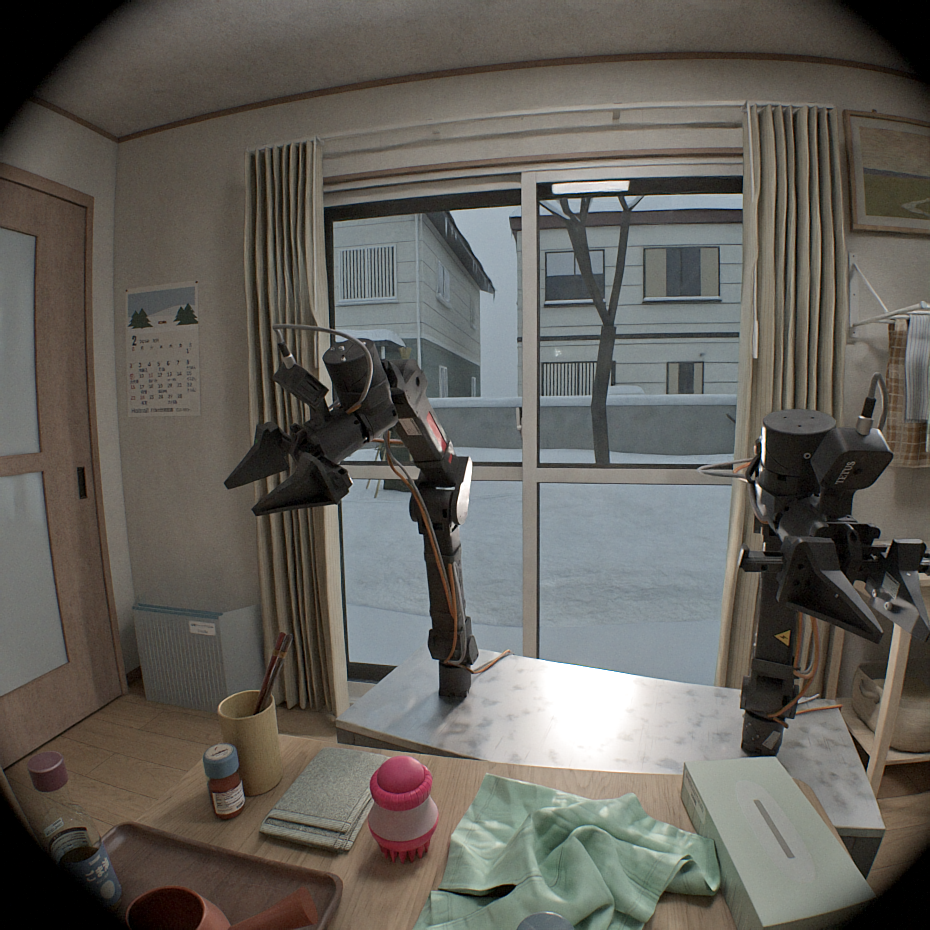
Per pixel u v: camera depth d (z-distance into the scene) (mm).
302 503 537
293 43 1485
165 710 1905
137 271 1969
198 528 2038
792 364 1511
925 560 374
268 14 1333
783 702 726
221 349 1937
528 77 1643
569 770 635
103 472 1986
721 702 875
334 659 1779
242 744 568
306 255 1675
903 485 1580
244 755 569
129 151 1924
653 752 748
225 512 2008
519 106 1660
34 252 1589
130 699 1962
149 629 1922
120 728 1756
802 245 1453
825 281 1458
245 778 572
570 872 432
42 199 1578
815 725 781
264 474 600
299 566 1879
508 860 450
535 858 447
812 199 1424
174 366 1978
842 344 1455
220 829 519
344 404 590
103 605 1924
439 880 468
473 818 551
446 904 428
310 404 553
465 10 1380
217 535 2026
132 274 1975
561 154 1647
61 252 1692
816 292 1446
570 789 600
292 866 454
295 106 1787
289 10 1328
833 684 1625
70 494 1784
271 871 455
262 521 1876
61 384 1736
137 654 2139
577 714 860
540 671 1011
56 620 1714
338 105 1761
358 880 465
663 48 1533
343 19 1393
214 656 1882
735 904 402
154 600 2119
